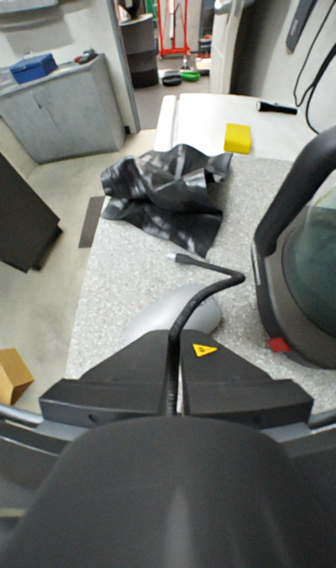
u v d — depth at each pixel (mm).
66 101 1172
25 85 988
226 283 123
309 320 140
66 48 1015
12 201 914
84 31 944
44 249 1311
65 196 1578
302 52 459
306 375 160
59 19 919
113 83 1305
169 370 114
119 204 257
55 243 1393
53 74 945
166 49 3159
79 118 1341
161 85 2397
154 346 94
